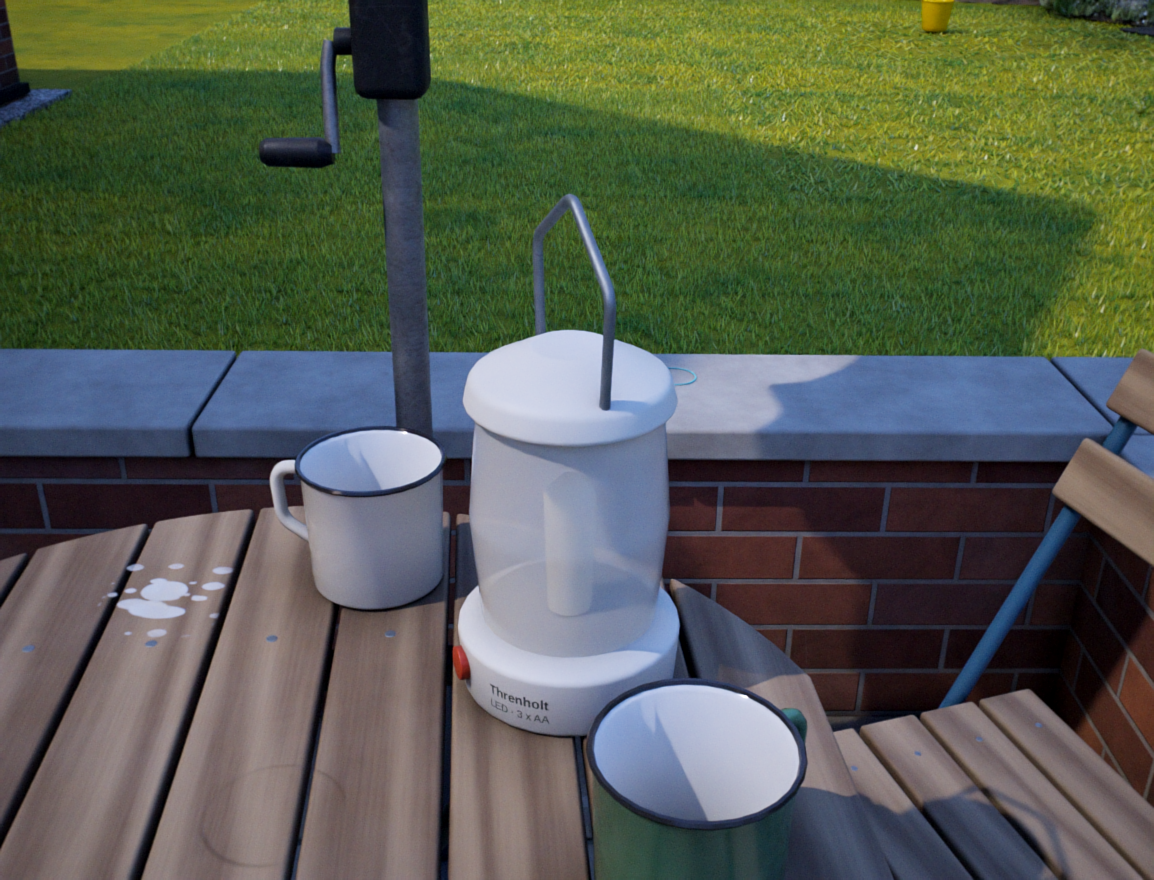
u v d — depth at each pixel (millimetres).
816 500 1599
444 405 1578
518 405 545
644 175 5078
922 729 1004
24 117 5932
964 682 1042
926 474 1586
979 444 1540
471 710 626
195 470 1560
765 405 1595
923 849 882
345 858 533
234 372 1666
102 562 751
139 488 1570
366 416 1543
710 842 447
